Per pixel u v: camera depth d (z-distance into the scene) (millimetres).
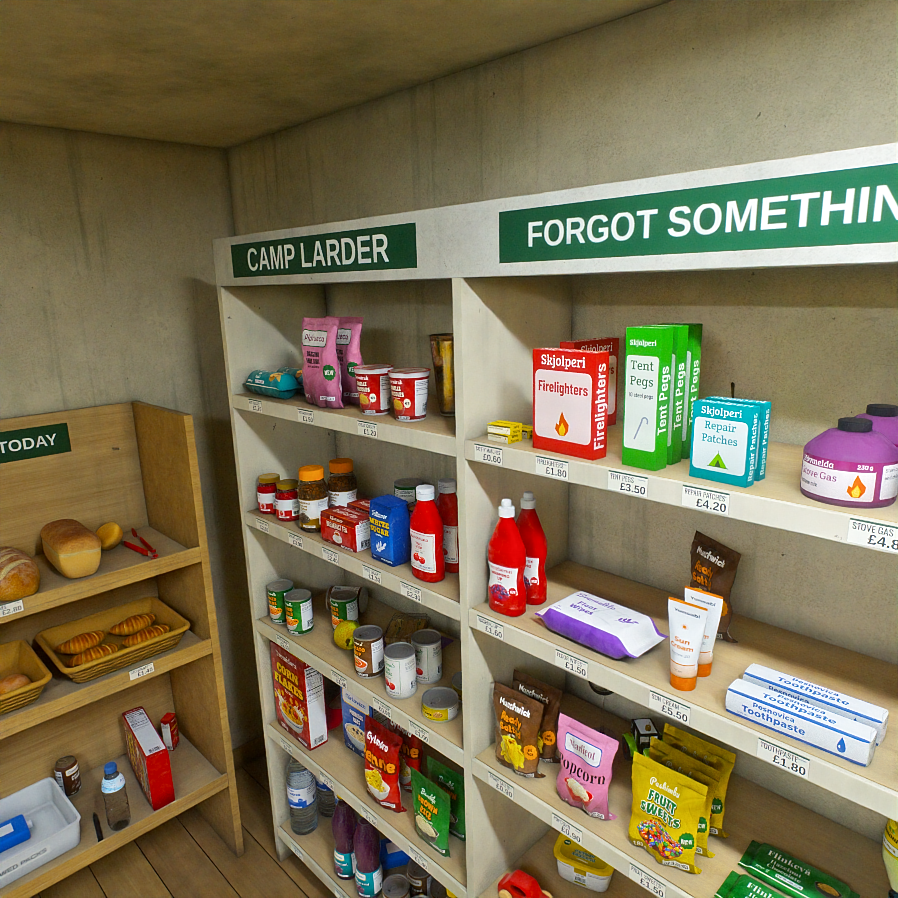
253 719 2706
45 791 2104
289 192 2068
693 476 978
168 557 1935
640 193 916
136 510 2238
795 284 1107
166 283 2210
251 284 1684
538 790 1318
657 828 1142
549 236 1032
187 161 2197
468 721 1394
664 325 1025
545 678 1564
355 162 1825
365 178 1808
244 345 1872
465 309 1199
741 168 819
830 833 1198
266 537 2015
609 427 1320
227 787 2207
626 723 1509
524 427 1266
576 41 1302
